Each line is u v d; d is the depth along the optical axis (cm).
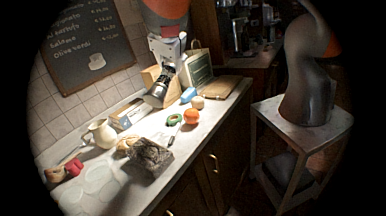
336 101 175.4
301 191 83.1
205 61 96.2
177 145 55.0
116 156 57.5
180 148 53.2
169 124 67.1
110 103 81.7
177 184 47.2
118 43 77.6
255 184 118.3
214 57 129.5
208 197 69.4
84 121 71.9
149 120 76.1
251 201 107.3
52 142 60.7
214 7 104.2
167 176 44.1
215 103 74.9
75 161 52.5
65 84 61.3
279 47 143.2
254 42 159.9
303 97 54.2
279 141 149.8
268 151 143.1
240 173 110.1
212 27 114.6
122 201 39.5
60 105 61.9
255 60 120.2
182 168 47.3
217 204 82.2
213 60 131.9
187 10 27.2
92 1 61.8
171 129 64.6
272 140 153.6
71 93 64.1
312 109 53.5
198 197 61.1
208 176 64.9
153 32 31.2
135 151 50.5
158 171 43.8
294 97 57.6
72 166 50.3
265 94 121.0
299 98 55.6
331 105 58.9
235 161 93.4
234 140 84.4
